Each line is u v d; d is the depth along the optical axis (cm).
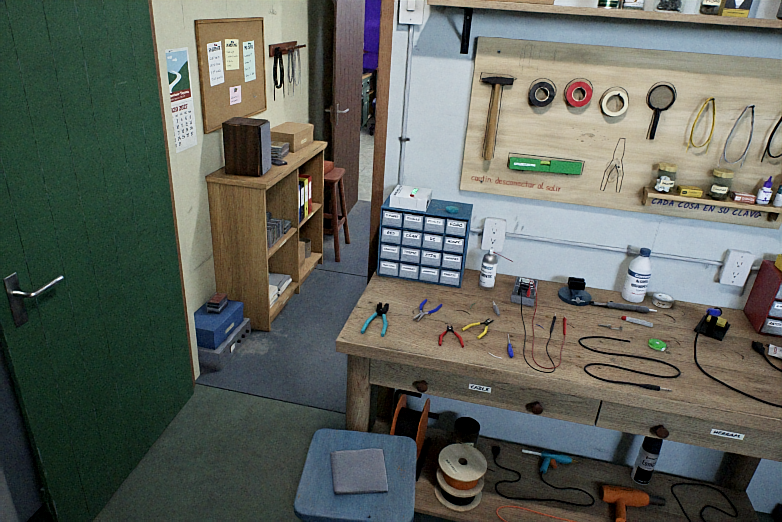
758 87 160.0
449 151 190.6
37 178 153.5
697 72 161.9
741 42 159.0
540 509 193.4
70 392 178.5
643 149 173.8
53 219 161.4
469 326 166.7
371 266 215.6
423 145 191.7
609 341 165.2
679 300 194.4
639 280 184.2
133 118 191.7
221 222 295.9
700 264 187.6
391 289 186.5
